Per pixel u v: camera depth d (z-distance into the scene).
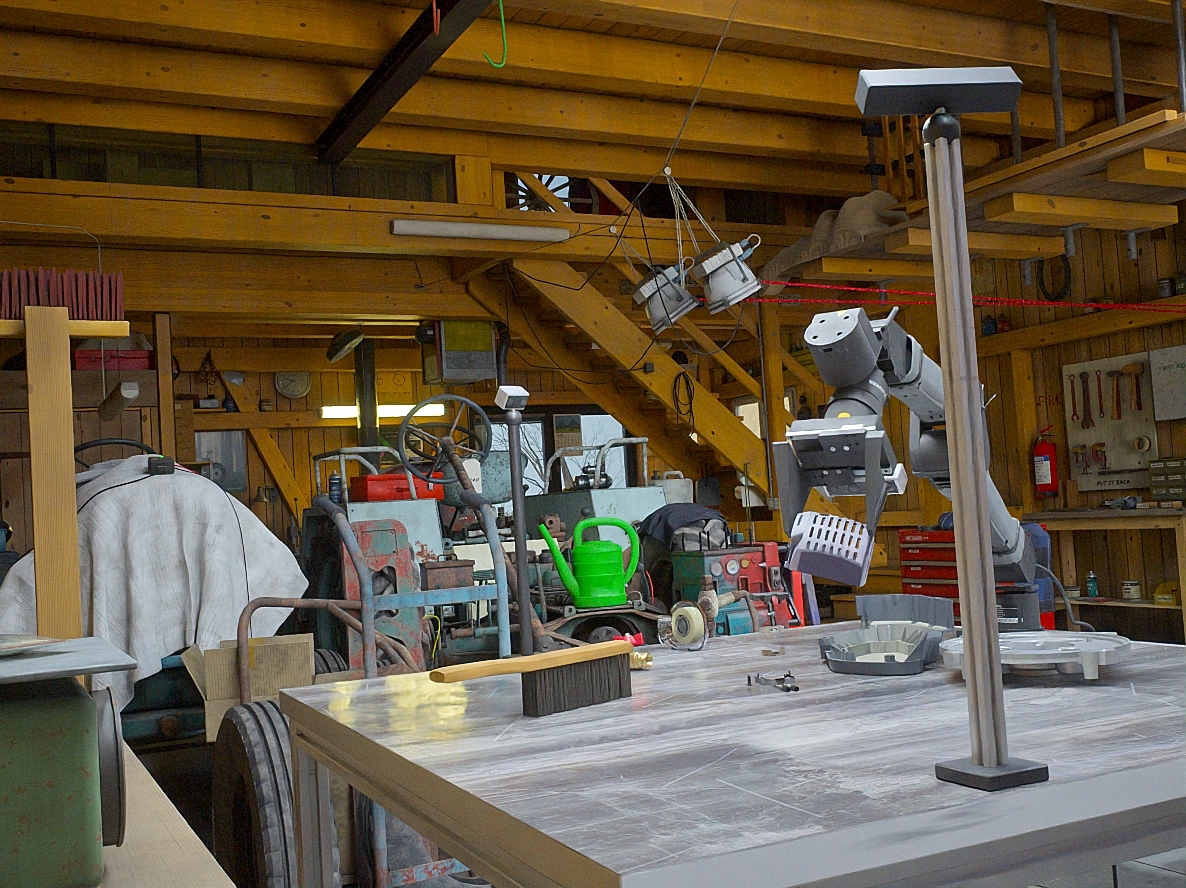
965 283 0.945
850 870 0.825
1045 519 8.351
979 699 0.928
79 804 0.848
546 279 8.457
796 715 1.259
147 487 3.914
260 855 2.538
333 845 2.563
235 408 10.559
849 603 9.160
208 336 9.809
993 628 0.932
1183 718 1.118
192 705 4.114
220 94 6.637
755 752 1.088
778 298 10.486
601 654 1.421
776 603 4.367
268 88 6.756
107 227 6.983
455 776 1.068
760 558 4.403
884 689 1.389
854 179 9.550
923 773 0.967
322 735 1.484
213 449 10.459
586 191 10.832
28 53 6.213
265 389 10.699
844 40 6.416
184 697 4.094
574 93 7.624
